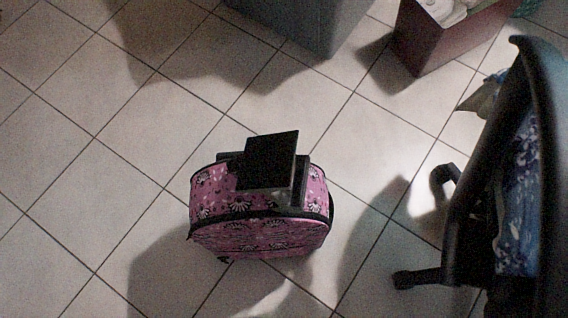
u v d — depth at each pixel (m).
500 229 0.623
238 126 1.265
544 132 0.428
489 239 0.653
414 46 1.210
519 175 0.600
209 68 1.353
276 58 1.360
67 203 1.182
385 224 1.135
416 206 1.150
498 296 0.594
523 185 0.589
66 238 1.141
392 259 1.095
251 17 1.415
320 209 0.788
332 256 1.103
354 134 1.243
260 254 0.973
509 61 1.331
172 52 1.383
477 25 1.157
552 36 1.366
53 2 1.489
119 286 1.086
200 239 0.821
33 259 1.120
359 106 1.280
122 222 1.156
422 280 0.968
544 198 0.403
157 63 1.367
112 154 1.240
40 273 1.105
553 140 0.416
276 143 0.663
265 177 0.639
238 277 1.088
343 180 1.187
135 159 1.231
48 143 1.261
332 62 1.348
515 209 0.586
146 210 1.170
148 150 1.242
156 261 1.110
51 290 1.087
